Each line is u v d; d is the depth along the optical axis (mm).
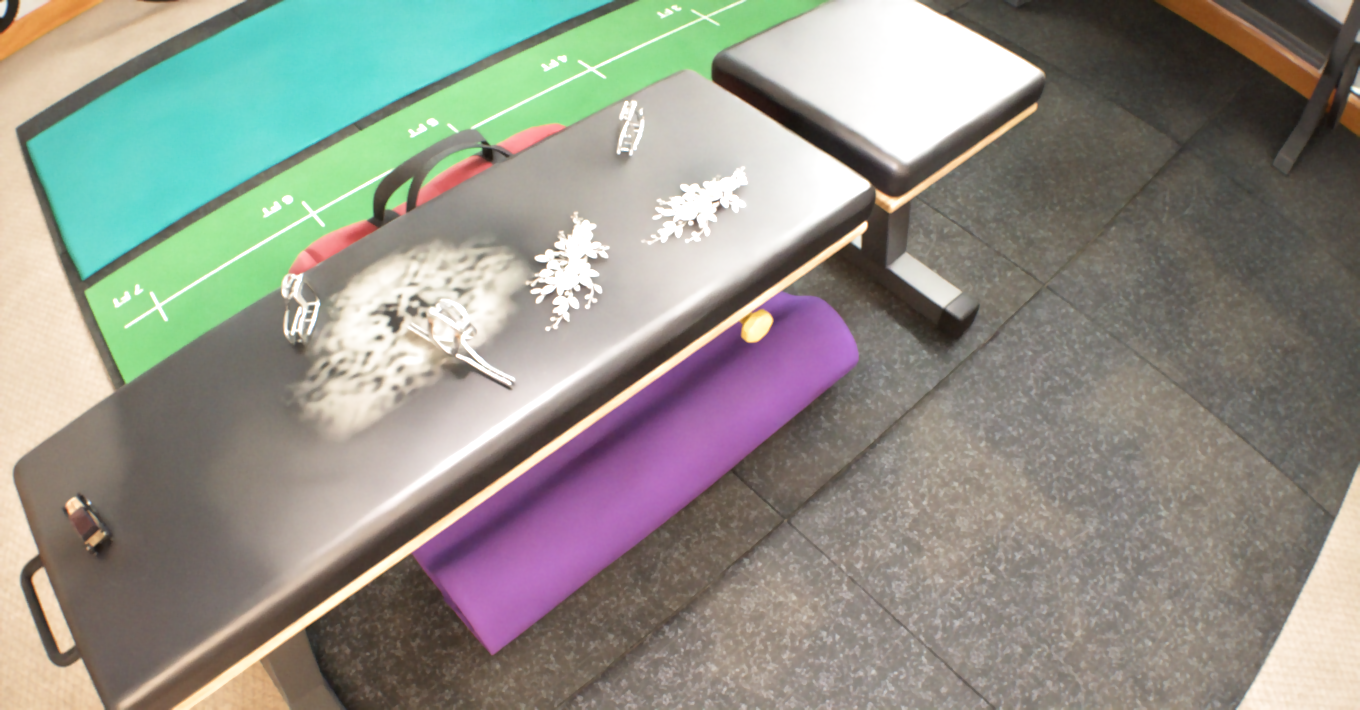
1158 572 1027
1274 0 1504
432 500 627
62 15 1958
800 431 1167
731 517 1091
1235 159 1555
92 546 570
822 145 897
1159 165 1526
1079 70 1714
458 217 789
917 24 998
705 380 1078
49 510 601
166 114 1630
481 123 1563
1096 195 1463
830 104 892
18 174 1562
